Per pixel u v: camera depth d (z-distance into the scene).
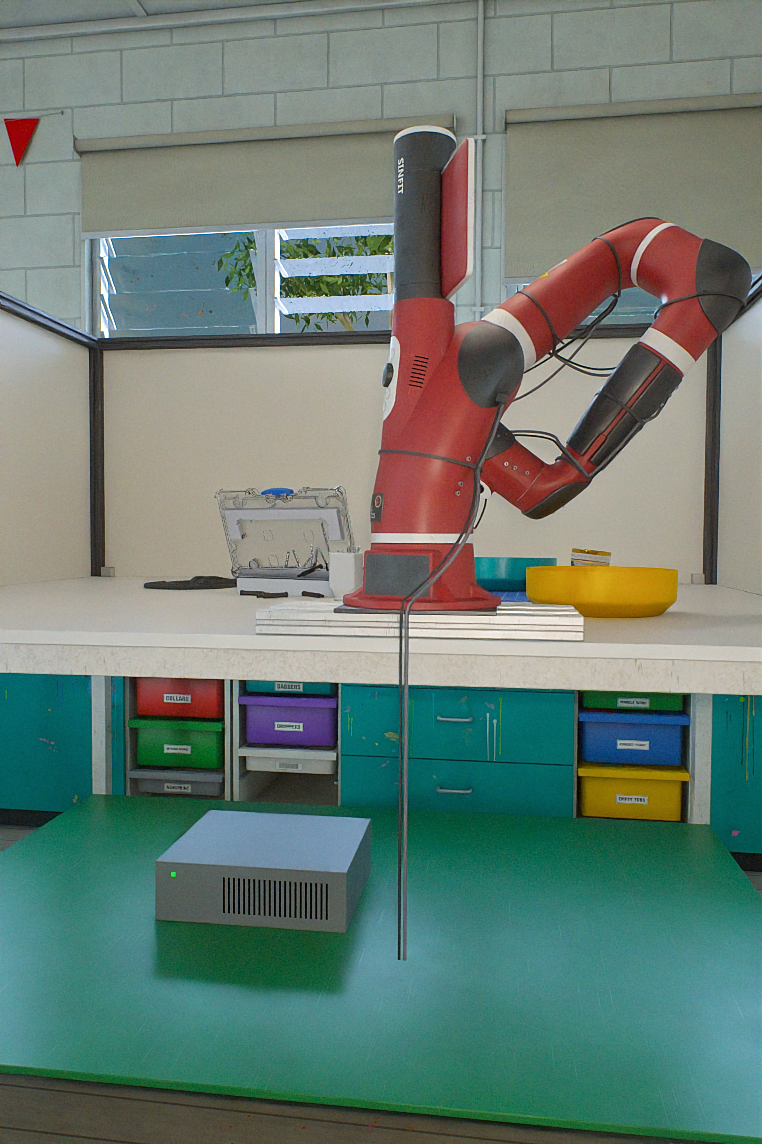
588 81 2.967
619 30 2.944
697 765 2.207
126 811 2.283
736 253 1.256
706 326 1.260
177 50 3.186
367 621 1.064
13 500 2.045
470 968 1.470
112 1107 1.454
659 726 2.481
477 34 3.018
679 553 2.240
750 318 1.929
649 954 1.523
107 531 2.453
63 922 1.635
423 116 3.002
